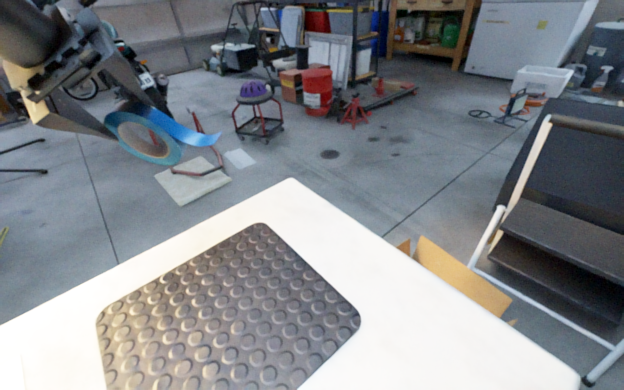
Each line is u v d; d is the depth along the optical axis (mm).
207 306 443
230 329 411
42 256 1577
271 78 3401
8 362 399
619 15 2850
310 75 2642
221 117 3033
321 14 3417
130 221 1761
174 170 2131
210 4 4672
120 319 436
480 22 3259
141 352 394
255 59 4103
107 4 3858
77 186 2136
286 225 580
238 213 621
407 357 366
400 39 4283
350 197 1792
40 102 285
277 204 636
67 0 3640
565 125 681
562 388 330
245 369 366
